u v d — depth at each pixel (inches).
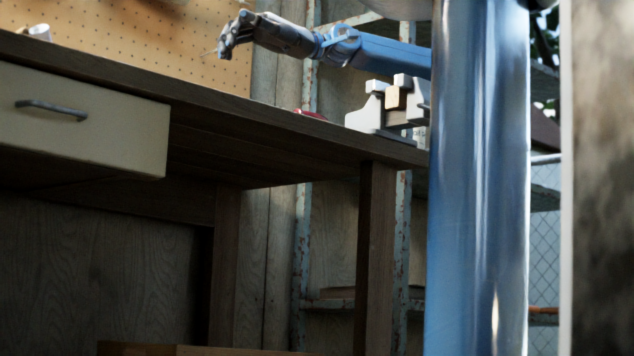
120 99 66.90
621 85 31.99
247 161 90.33
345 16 121.28
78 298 90.17
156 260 97.15
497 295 62.47
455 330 60.82
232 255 101.57
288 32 85.52
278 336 107.90
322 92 116.92
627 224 30.88
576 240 33.77
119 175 68.77
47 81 62.81
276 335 107.70
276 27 84.57
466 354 60.35
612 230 31.67
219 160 90.19
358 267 85.67
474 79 63.70
